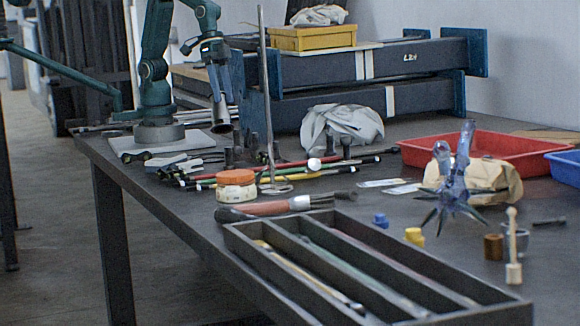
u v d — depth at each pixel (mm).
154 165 2533
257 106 2836
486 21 3126
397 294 1468
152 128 2886
